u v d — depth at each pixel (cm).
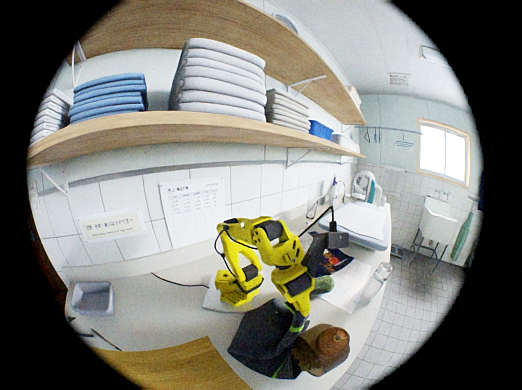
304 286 14.7
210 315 24.5
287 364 10.0
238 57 18.4
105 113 10.4
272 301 24.7
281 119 30.6
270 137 31.4
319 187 99.7
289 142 41.6
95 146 14.0
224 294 29.5
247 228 19.9
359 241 44.2
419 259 85.7
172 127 15.8
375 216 60.7
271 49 31.3
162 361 7.5
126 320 13.4
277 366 11.0
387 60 52.3
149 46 18.6
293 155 71.2
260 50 32.1
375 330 39.8
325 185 107.2
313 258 15.7
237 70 19.0
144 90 13.5
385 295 69.6
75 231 15.8
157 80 26.4
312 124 42.1
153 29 12.4
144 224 33.2
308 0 25.0
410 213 119.2
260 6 32.8
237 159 50.6
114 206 26.4
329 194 113.0
